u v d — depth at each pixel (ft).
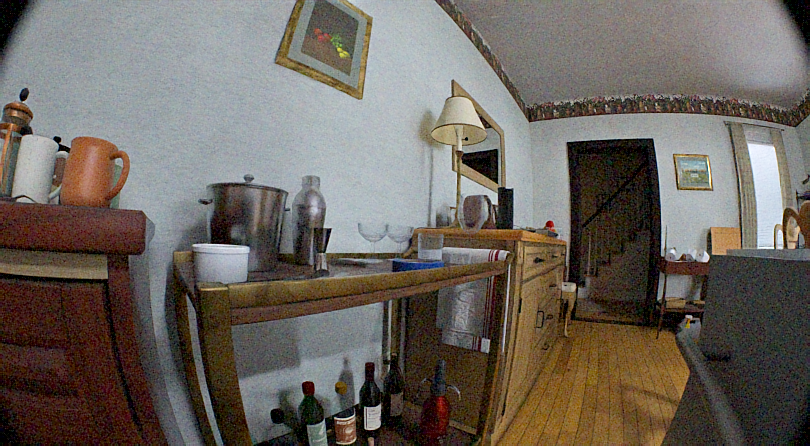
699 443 0.190
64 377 0.183
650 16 3.461
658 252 6.939
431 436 2.329
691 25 2.783
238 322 0.691
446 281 1.627
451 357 3.351
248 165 2.105
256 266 1.429
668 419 2.289
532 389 4.431
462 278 1.796
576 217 9.069
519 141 8.833
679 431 0.310
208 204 1.352
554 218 9.682
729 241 4.728
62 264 0.252
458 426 3.134
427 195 4.275
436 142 4.470
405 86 3.787
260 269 1.452
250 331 2.124
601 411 3.219
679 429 0.315
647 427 2.361
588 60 6.415
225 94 1.839
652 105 6.843
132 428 0.296
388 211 3.573
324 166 2.762
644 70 5.733
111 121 1.070
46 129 0.550
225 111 1.868
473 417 3.063
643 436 2.209
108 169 0.636
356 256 2.859
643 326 7.050
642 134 7.281
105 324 0.310
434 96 4.423
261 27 1.963
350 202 3.065
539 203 10.085
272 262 1.546
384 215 3.515
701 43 3.092
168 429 0.551
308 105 2.543
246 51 1.907
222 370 0.621
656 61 5.020
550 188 9.800
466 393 3.167
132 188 1.307
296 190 2.514
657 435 2.076
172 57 1.364
